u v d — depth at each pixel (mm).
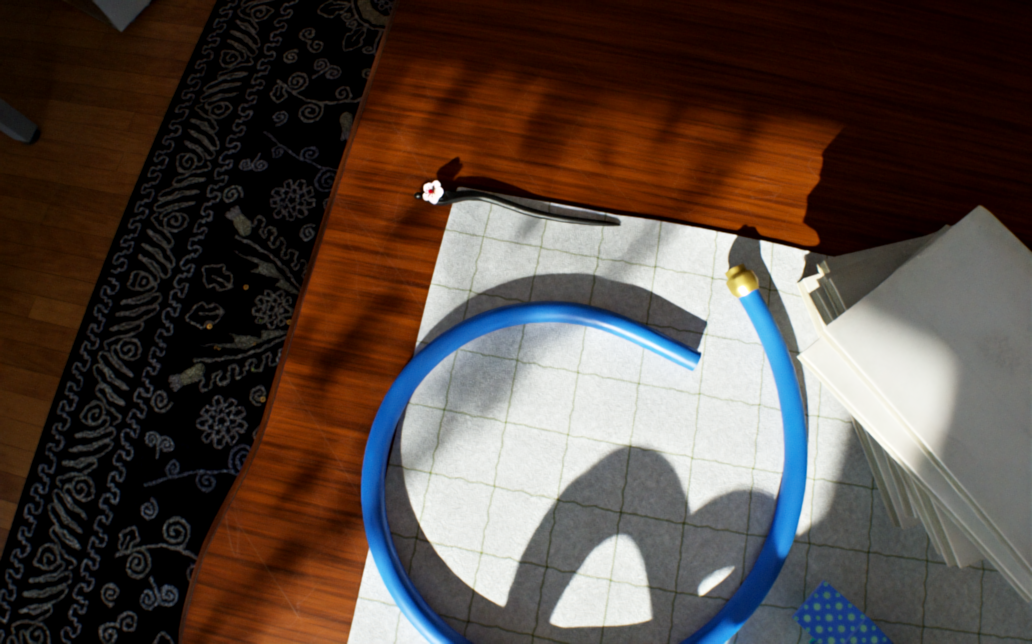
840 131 529
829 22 565
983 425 335
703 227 500
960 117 537
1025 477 322
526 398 453
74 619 1080
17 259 1294
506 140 520
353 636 404
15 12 1495
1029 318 346
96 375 1218
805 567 421
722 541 426
